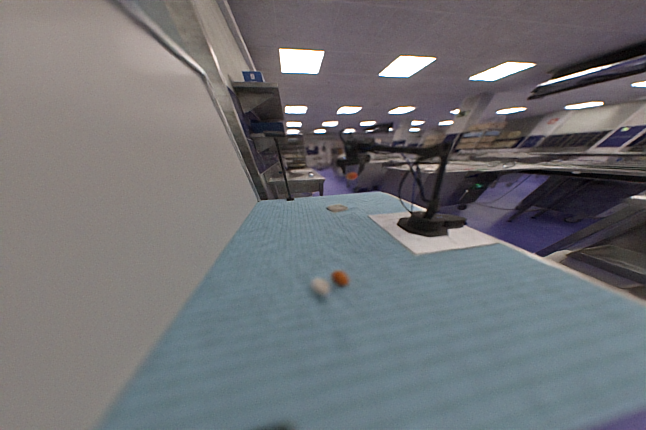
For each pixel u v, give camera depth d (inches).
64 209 7.76
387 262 17.94
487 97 130.95
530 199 79.89
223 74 30.35
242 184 33.35
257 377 9.06
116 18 12.16
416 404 7.90
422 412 7.65
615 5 50.67
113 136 10.50
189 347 10.61
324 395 8.30
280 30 55.89
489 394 8.13
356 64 79.63
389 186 82.73
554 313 11.90
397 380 8.74
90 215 8.67
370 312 12.47
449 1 47.17
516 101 157.69
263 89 36.13
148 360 10.01
